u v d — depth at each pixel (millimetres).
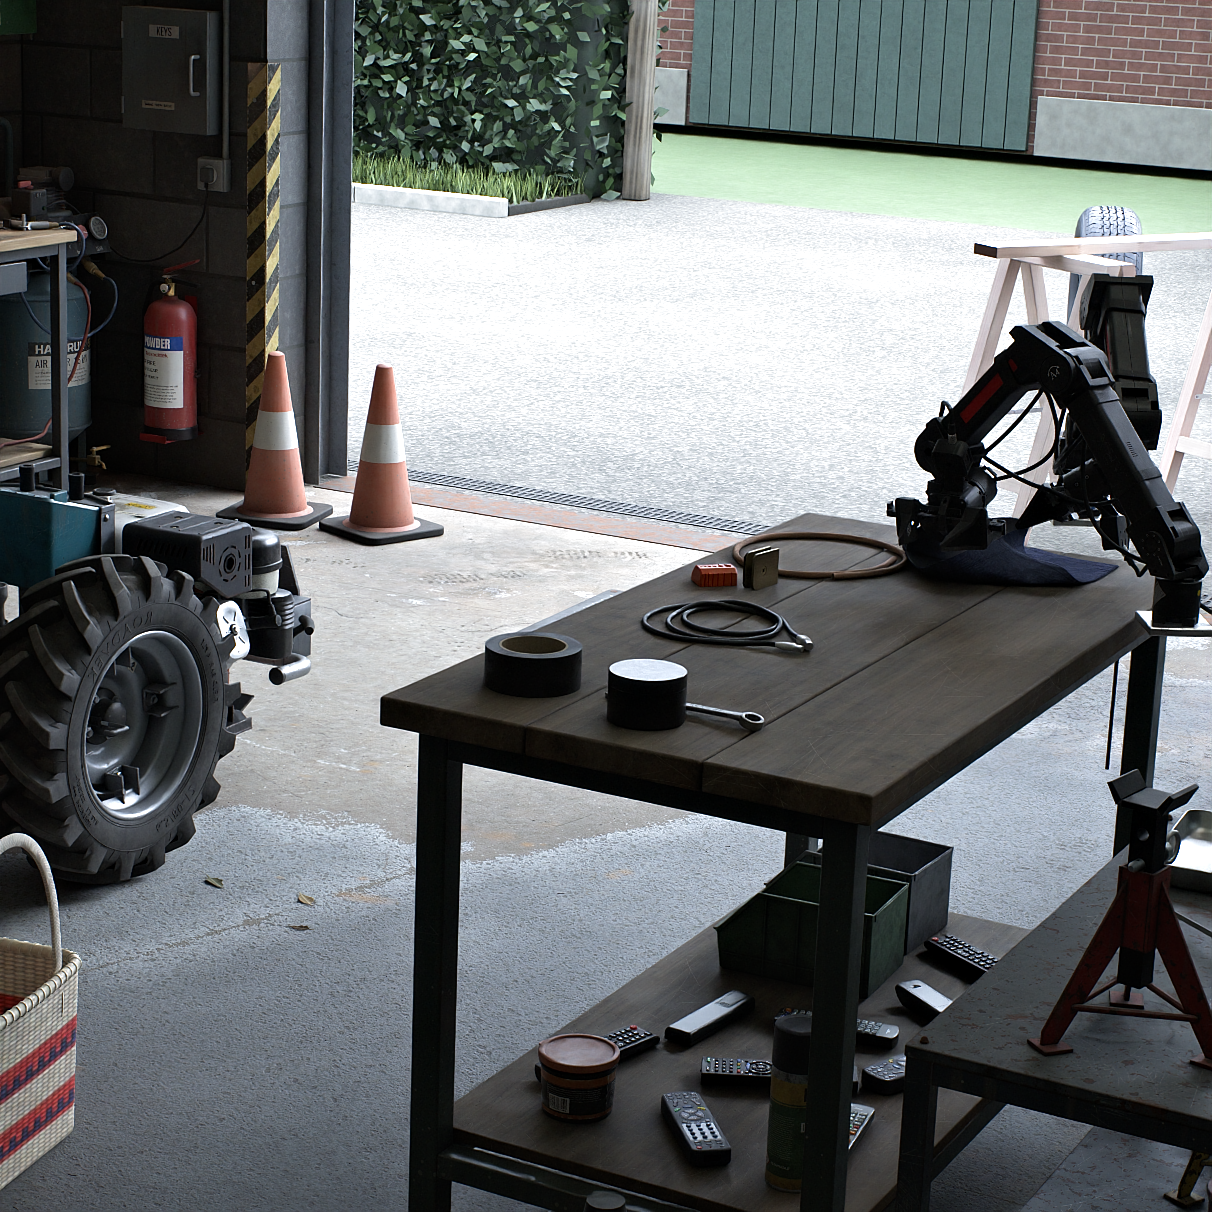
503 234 13534
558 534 7433
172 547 4888
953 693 3287
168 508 5183
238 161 7559
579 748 3069
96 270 7603
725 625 3547
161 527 4920
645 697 3085
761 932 3851
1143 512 3593
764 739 3083
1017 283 12553
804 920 3817
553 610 6666
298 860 4929
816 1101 3061
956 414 3790
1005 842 5168
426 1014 3298
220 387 7748
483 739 3129
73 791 4564
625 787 3097
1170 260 13557
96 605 4586
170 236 7723
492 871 4913
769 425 9052
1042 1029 2971
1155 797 2946
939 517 3739
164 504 5206
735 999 3734
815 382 9864
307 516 7428
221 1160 3781
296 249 7706
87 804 4605
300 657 5289
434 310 11128
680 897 4824
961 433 3789
